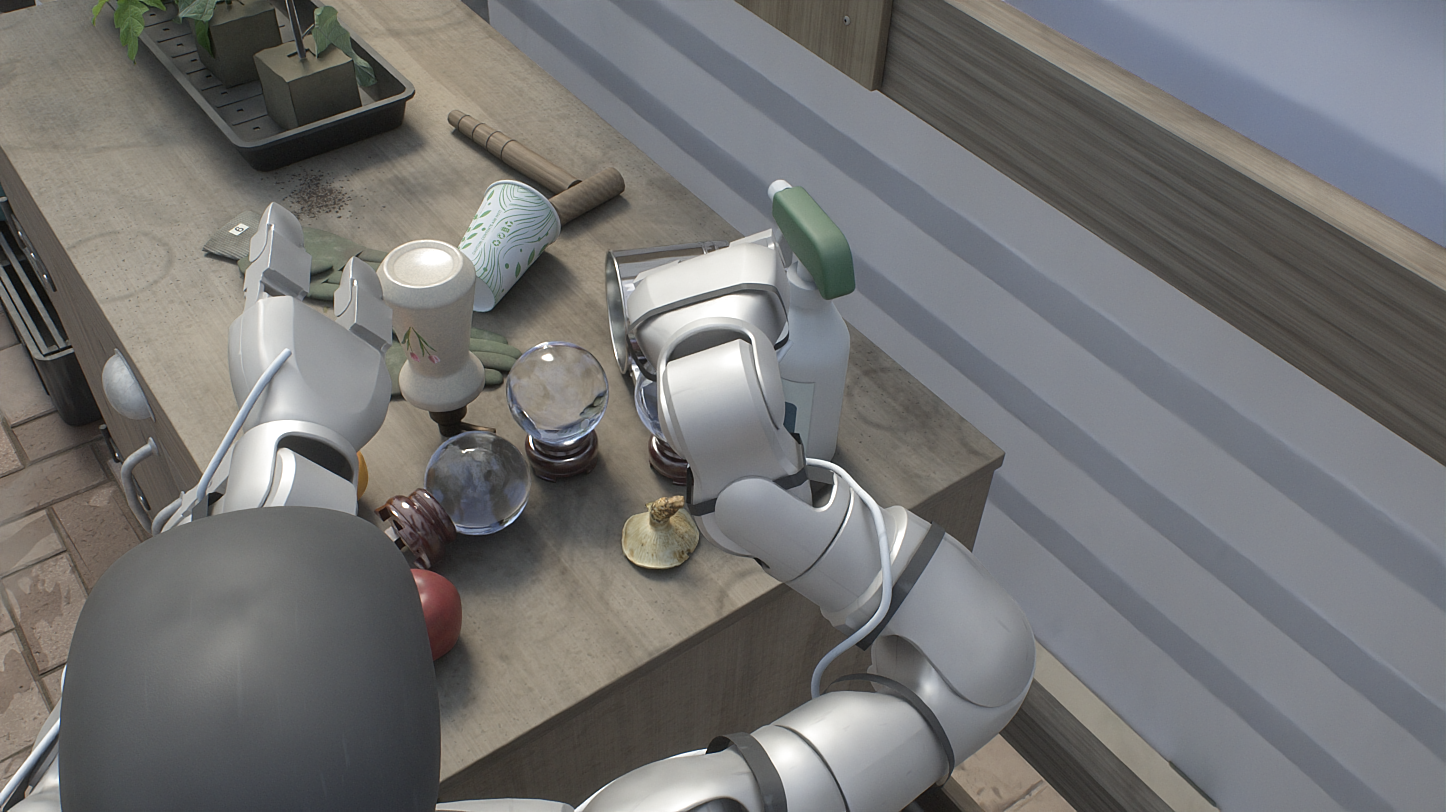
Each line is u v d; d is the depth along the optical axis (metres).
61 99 1.403
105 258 1.212
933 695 0.617
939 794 1.651
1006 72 0.985
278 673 0.358
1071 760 1.300
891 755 0.587
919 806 1.642
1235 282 0.891
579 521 1.003
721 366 0.584
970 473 1.055
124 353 1.197
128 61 1.464
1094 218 0.973
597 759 0.969
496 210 1.171
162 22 1.525
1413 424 0.823
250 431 0.618
